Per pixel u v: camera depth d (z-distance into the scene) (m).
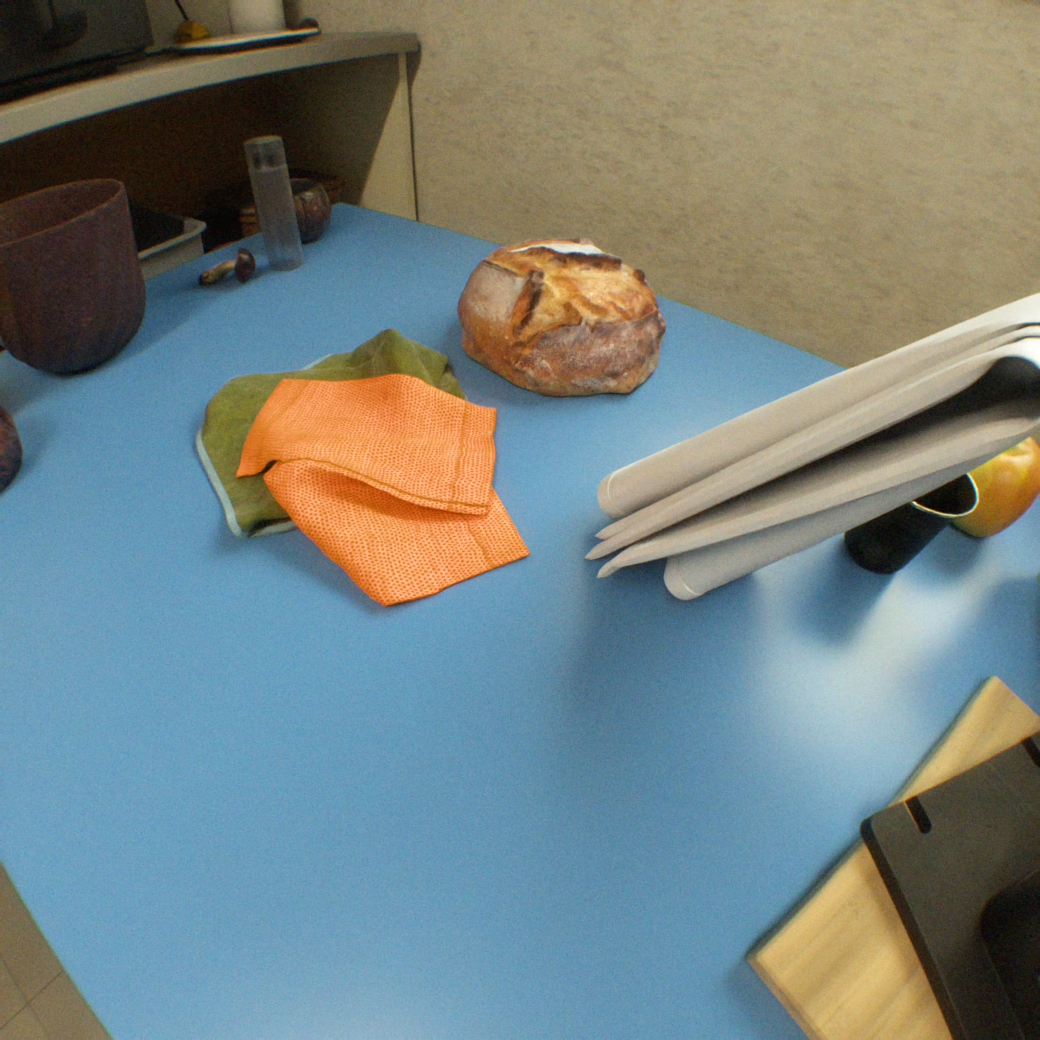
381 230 0.643
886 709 0.249
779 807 0.220
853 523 0.179
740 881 0.200
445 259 0.582
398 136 0.923
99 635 0.270
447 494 0.331
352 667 0.265
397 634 0.278
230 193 0.918
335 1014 0.168
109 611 0.280
